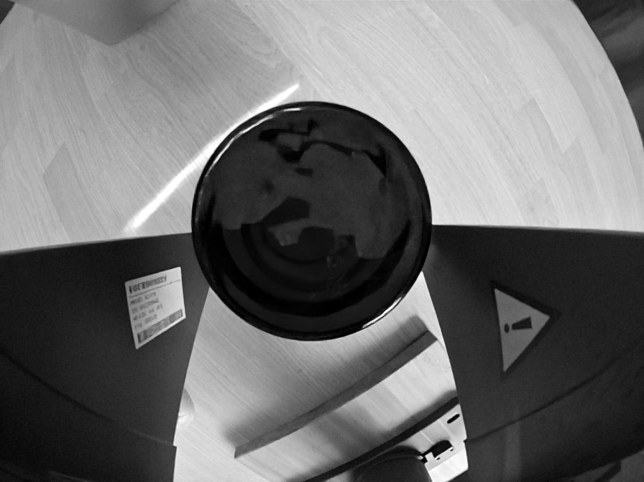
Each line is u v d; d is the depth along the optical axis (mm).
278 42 164
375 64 171
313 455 198
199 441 207
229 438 208
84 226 171
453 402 194
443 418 190
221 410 203
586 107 187
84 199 168
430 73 174
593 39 173
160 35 153
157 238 61
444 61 173
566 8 164
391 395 192
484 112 182
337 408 191
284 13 159
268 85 169
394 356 205
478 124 183
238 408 203
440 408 198
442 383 195
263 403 204
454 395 199
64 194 165
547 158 191
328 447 197
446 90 177
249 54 164
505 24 169
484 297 54
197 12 152
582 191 200
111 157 165
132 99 160
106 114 159
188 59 160
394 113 178
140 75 157
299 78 169
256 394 202
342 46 167
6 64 119
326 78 171
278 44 164
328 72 170
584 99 185
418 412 198
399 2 163
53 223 167
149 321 54
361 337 200
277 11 159
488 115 182
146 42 152
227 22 157
